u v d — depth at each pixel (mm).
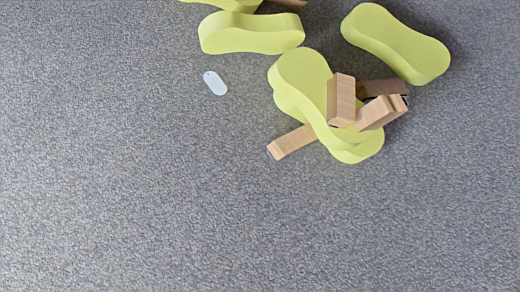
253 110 903
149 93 915
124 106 900
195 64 948
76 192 819
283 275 764
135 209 808
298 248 785
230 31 892
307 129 848
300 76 857
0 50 952
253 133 881
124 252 775
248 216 808
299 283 759
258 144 871
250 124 889
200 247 781
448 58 928
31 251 772
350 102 794
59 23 987
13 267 759
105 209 807
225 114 898
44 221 795
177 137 873
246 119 894
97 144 862
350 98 798
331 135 811
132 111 895
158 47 965
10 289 744
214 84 926
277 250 782
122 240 783
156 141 868
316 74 860
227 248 782
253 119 894
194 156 856
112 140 867
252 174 843
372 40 950
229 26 883
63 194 817
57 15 996
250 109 904
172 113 896
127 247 778
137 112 895
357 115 805
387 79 911
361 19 967
